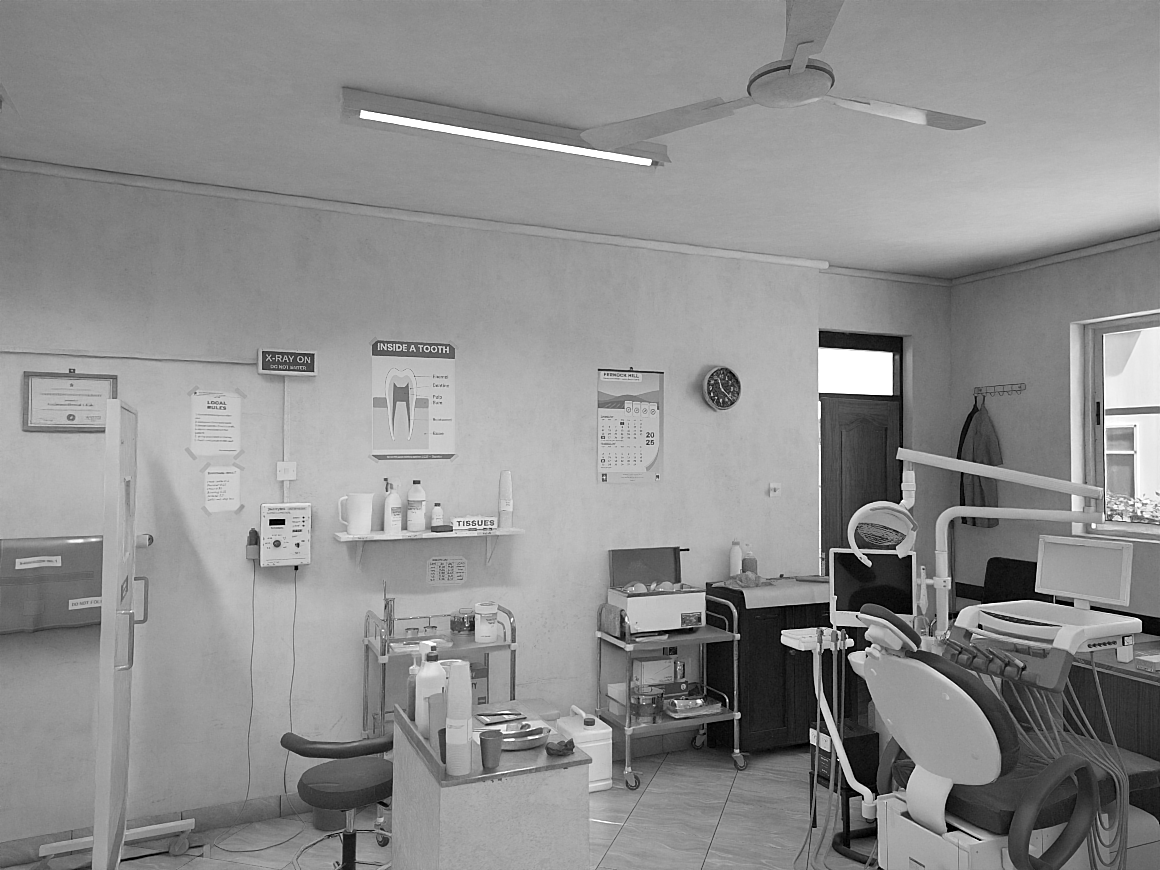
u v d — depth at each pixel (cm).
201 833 382.0
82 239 370.6
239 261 395.8
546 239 459.0
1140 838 332.3
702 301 498.9
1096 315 499.0
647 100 292.7
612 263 475.1
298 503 397.4
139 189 379.9
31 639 360.3
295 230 406.1
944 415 589.1
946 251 509.4
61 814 363.7
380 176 373.9
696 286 497.4
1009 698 548.3
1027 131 322.8
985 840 294.9
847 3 231.3
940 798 305.9
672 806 408.7
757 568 511.0
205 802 385.8
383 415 421.1
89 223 371.8
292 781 400.8
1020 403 542.7
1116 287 488.8
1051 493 522.7
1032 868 286.7
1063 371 516.7
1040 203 414.2
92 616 359.4
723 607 477.3
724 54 259.6
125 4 235.2
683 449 491.6
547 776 242.9
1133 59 266.4
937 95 290.0
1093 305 500.7
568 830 245.2
